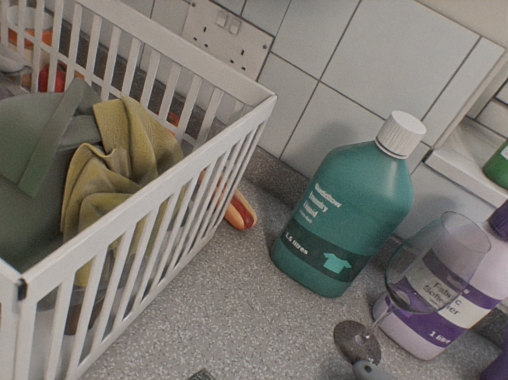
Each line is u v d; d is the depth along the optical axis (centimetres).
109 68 61.4
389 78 62.1
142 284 46.4
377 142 53.2
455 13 55.6
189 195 42.9
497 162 61.2
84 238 28.2
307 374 54.9
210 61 53.6
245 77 52.7
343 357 58.6
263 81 71.3
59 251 26.8
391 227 56.0
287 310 61.1
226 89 54.3
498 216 51.7
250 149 55.8
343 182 54.8
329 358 57.8
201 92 77.8
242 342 55.0
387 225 55.6
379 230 56.1
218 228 68.0
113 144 46.8
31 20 75.8
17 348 28.6
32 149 40.7
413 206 68.4
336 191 55.7
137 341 50.4
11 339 27.9
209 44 72.6
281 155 75.8
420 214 68.4
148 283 55.9
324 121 69.3
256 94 52.9
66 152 46.7
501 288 52.8
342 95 66.4
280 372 53.8
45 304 43.9
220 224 68.7
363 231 56.7
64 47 86.7
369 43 61.4
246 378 51.7
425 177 65.6
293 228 61.9
